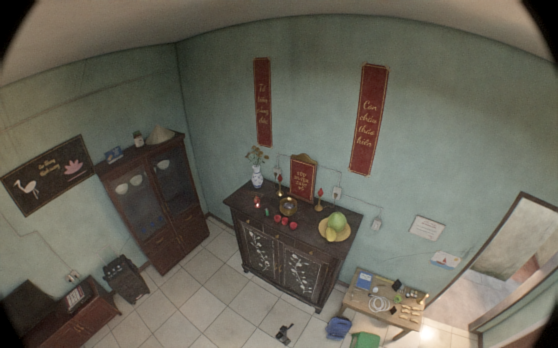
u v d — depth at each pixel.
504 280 1.986
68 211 1.523
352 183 1.747
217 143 2.549
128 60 1.669
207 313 2.207
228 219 3.388
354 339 1.901
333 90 1.438
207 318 2.149
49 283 1.321
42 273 1.248
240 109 2.053
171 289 2.437
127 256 2.352
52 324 1.148
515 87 0.649
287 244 1.839
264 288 2.561
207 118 2.425
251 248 2.307
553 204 0.672
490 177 0.987
